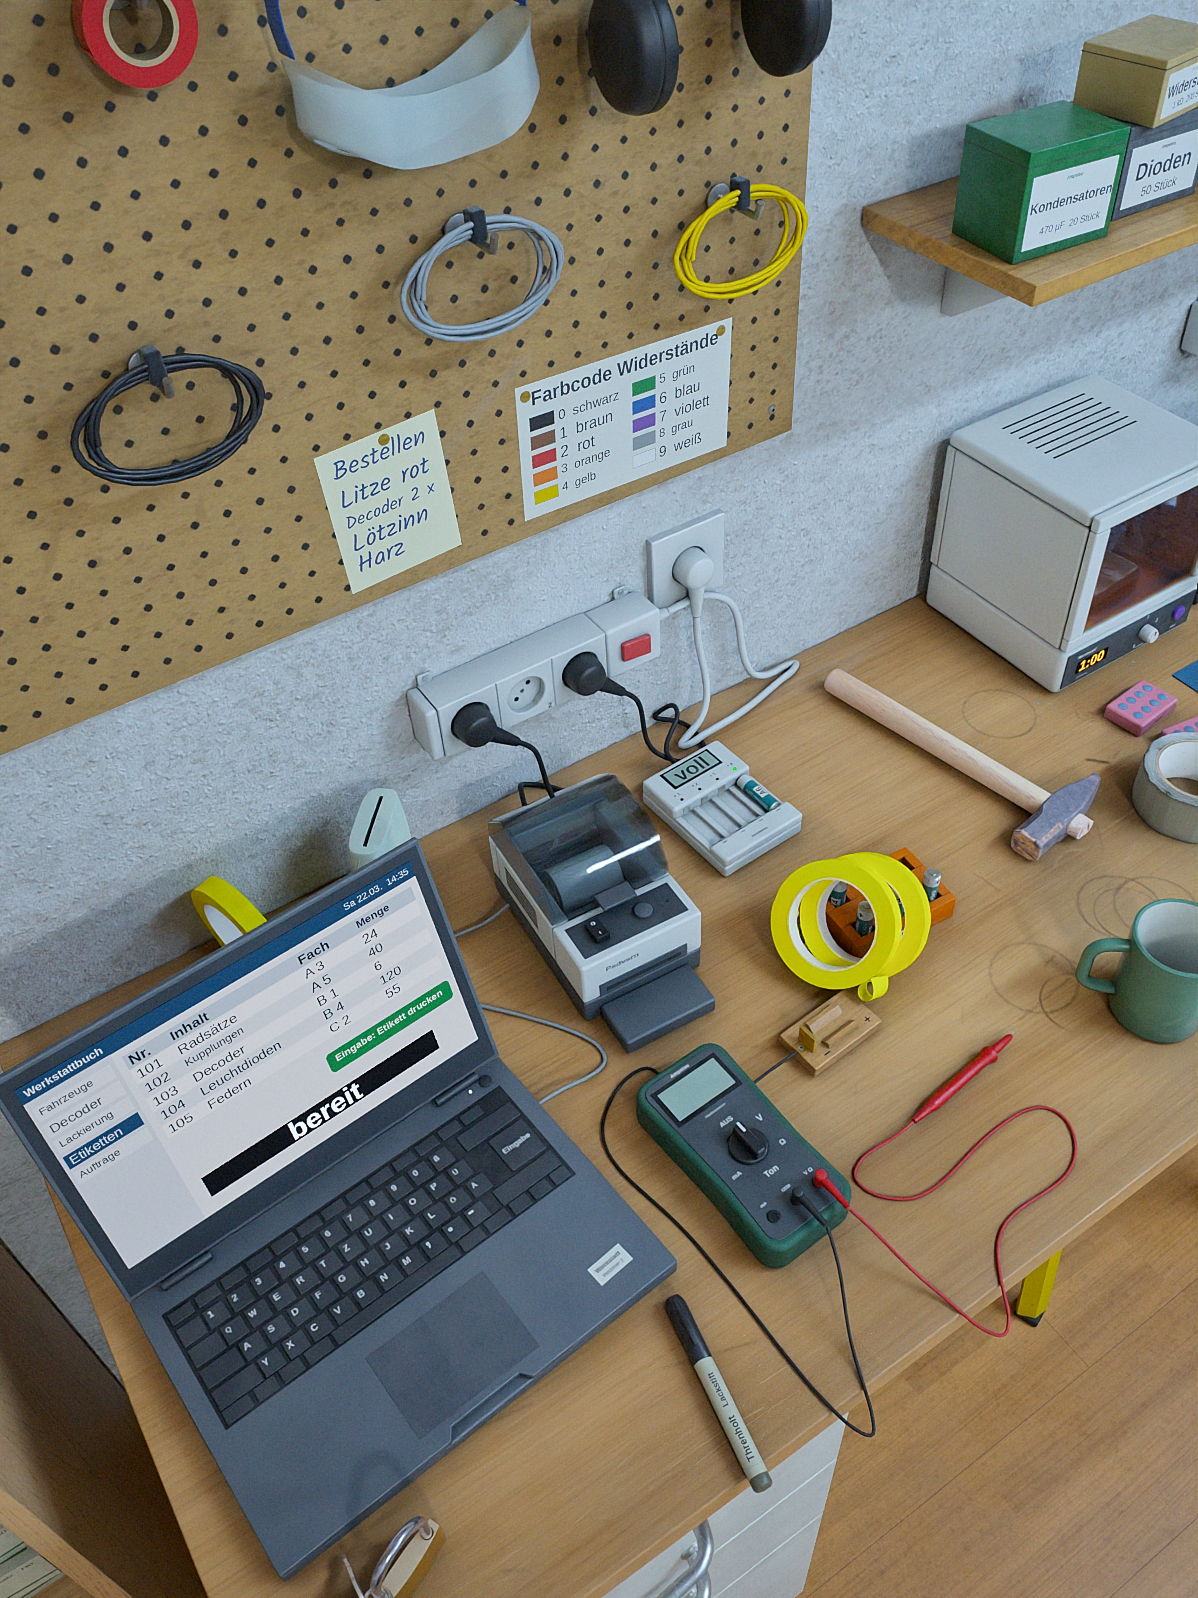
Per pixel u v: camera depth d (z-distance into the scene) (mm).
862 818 1271
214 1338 923
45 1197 1289
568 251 965
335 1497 847
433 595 1114
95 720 1000
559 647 1186
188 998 893
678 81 932
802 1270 959
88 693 959
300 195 831
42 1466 1001
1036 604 1335
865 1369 906
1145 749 1318
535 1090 1076
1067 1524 1505
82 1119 874
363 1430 876
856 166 1094
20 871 1043
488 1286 942
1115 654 1390
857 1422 1597
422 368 955
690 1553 1002
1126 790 1280
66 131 735
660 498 1195
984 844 1240
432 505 1032
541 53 864
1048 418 1345
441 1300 937
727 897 1210
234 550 957
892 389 1283
